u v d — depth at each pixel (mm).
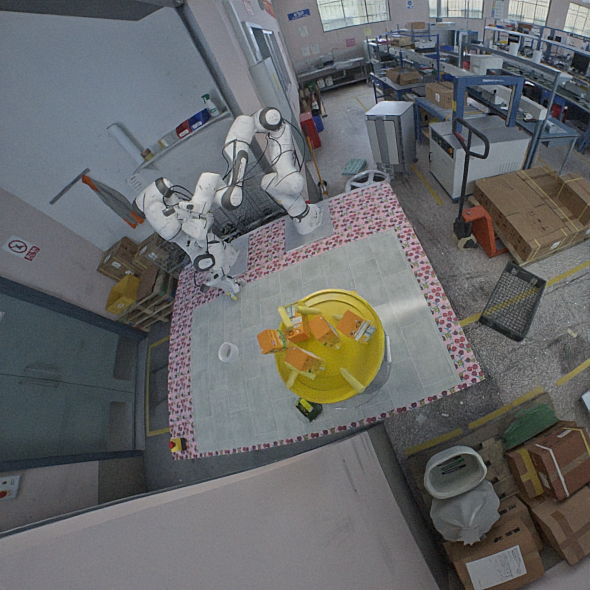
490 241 2022
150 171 1395
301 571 246
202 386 886
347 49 4543
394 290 1076
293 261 1199
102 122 816
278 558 230
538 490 1031
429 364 915
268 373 921
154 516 118
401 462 1456
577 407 1513
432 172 2655
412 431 1562
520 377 1685
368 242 1214
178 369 929
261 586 166
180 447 699
